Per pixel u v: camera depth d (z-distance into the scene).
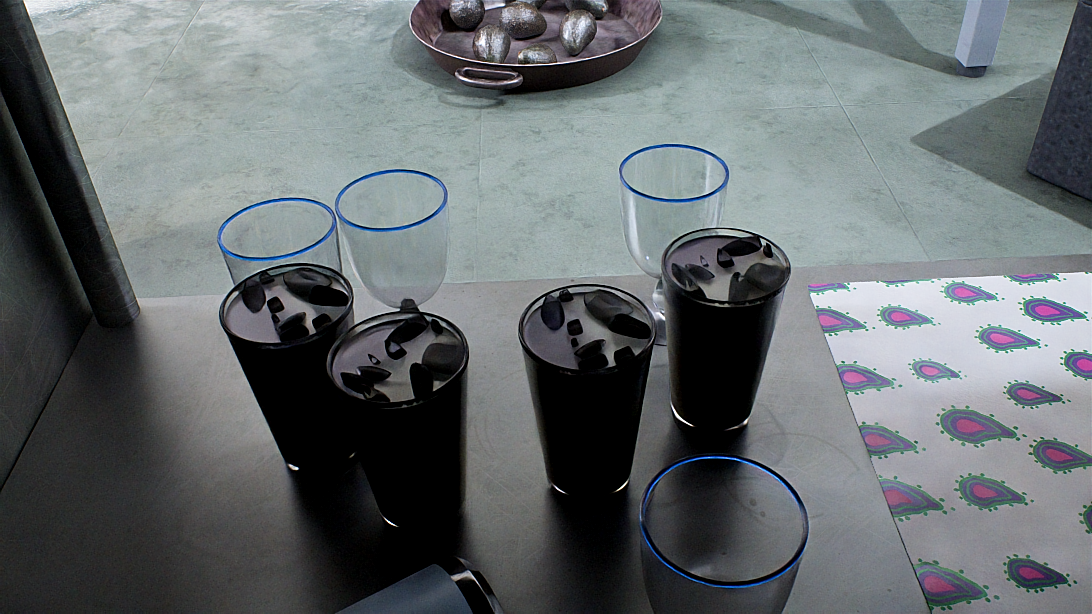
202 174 1.517
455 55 1.823
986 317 0.854
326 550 0.681
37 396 0.793
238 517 0.706
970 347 0.824
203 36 1.933
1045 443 0.738
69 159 0.781
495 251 1.334
